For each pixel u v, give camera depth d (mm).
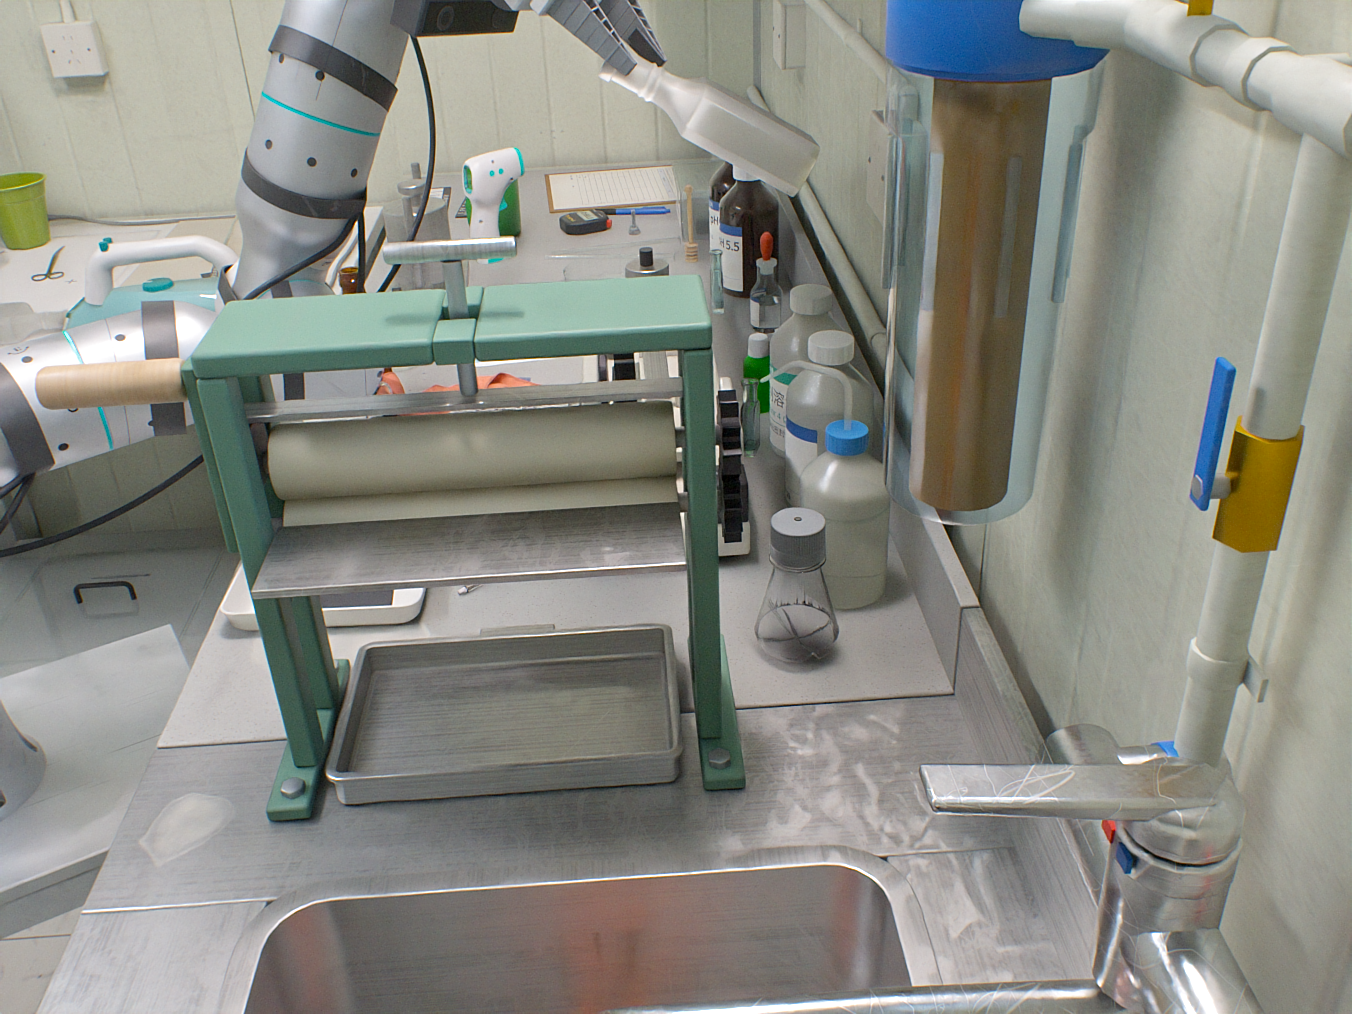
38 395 769
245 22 2143
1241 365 544
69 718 1256
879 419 1176
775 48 1748
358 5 1018
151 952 767
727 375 1468
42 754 1200
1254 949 566
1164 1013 441
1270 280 515
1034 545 848
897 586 1076
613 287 795
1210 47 474
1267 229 515
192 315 1037
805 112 1735
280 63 1042
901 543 1104
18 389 965
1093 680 750
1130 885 460
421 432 797
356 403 797
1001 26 580
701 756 884
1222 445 566
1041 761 559
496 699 961
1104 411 705
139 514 2613
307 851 835
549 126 2261
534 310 766
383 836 844
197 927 783
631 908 812
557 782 869
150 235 2188
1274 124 504
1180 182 592
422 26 898
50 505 2591
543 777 866
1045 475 816
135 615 2293
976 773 447
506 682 979
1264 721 544
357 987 831
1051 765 453
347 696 928
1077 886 694
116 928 785
